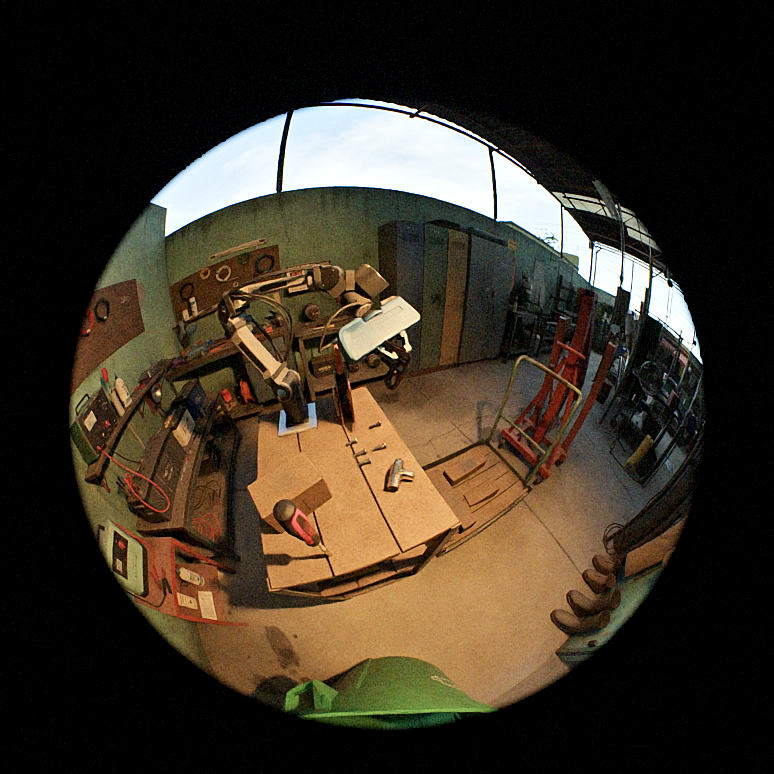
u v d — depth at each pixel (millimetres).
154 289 738
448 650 519
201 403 1229
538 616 543
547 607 568
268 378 492
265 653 405
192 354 1279
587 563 685
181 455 810
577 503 1089
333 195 1222
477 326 2444
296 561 313
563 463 1419
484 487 1097
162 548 374
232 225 992
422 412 2020
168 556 362
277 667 343
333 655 501
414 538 360
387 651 545
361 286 385
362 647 562
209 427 1133
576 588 579
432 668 371
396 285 1759
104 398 274
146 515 419
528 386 2426
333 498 433
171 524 509
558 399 1069
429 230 1471
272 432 597
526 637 453
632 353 1090
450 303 2087
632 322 1034
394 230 1413
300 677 324
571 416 732
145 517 419
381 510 413
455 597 784
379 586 810
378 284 384
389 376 476
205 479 1185
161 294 873
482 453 1385
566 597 561
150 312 768
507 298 2347
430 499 428
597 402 2159
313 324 1812
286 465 393
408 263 1642
